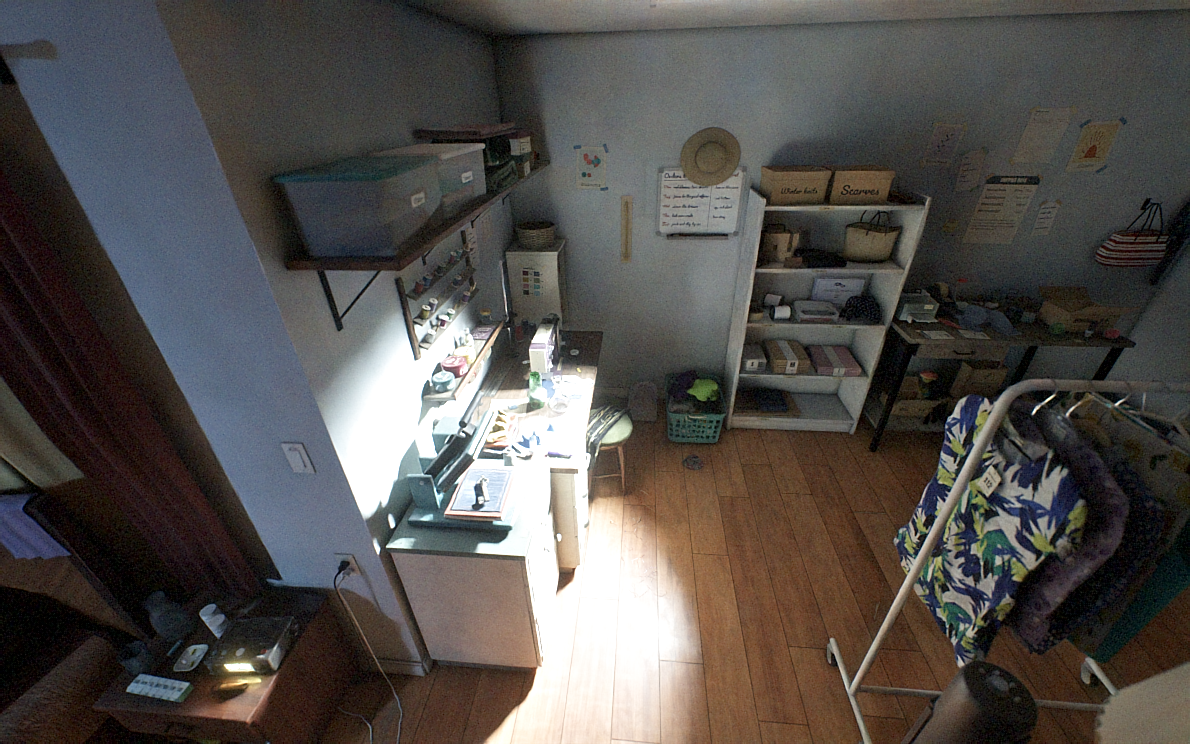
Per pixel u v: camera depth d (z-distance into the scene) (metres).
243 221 1.038
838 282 3.099
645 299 3.397
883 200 2.594
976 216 2.912
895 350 3.427
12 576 1.531
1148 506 0.998
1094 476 1.037
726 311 3.389
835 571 2.416
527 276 3.044
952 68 2.544
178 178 1.001
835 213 2.942
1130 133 2.623
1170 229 2.829
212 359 1.246
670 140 2.849
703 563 2.475
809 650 2.078
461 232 2.277
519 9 1.884
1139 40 2.415
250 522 1.596
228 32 0.988
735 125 2.777
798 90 2.659
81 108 0.944
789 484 2.957
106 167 1.002
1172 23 2.370
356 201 1.173
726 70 2.641
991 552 1.217
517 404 2.444
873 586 2.338
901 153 2.774
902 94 2.625
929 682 1.955
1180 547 1.115
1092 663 1.907
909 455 3.165
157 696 1.433
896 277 2.821
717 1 1.535
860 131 2.735
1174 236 2.824
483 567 1.654
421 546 1.632
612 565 2.477
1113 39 2.422
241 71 1.022
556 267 2.996
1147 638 2.089
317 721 1.726
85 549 1.439
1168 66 2.458
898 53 2.532
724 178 2.903
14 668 1.506
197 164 0.982
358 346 1.477
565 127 2.864
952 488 1.271
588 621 2.216
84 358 1.168
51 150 0.994
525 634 1.854
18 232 0.989
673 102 2.744
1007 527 1.175
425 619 1.864
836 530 2.640
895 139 2.740
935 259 3.069
